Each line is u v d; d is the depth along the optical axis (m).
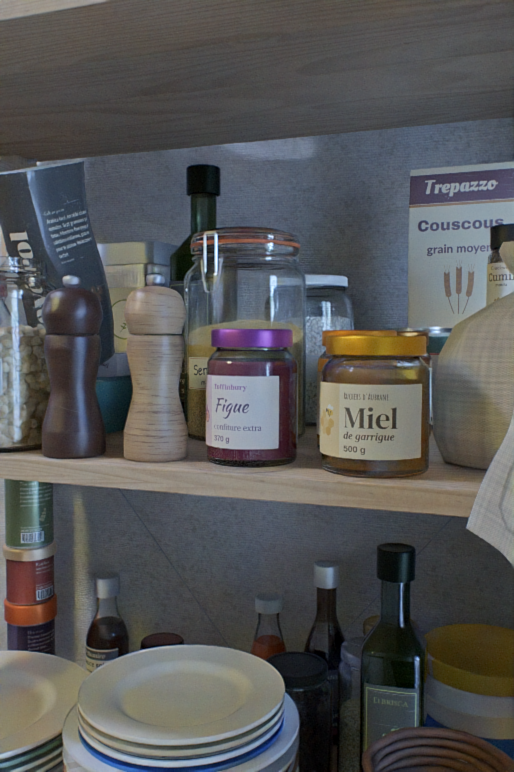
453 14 0.582
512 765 0.601
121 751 0.647
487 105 0.809
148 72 0.711
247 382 0.564
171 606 1.078
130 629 1.104
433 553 0.942
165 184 1.043
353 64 0.689
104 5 0.568
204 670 0.782
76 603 1.135
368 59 0.676
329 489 0.523
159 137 0.942
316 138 0.964
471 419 0.562
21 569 0.994
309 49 0.653
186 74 0.716
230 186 1.009
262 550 1.024
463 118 0.857
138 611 1.098
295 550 1.007
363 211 0.948
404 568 0.720
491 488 0.480
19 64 0.691
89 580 1.125
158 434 0.591
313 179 0.969
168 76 0.722
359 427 0.526
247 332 0.566
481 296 0.796
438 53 0.662
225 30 0.614
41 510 0.999
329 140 0.958
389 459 0.524
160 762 0.629
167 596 1.079
